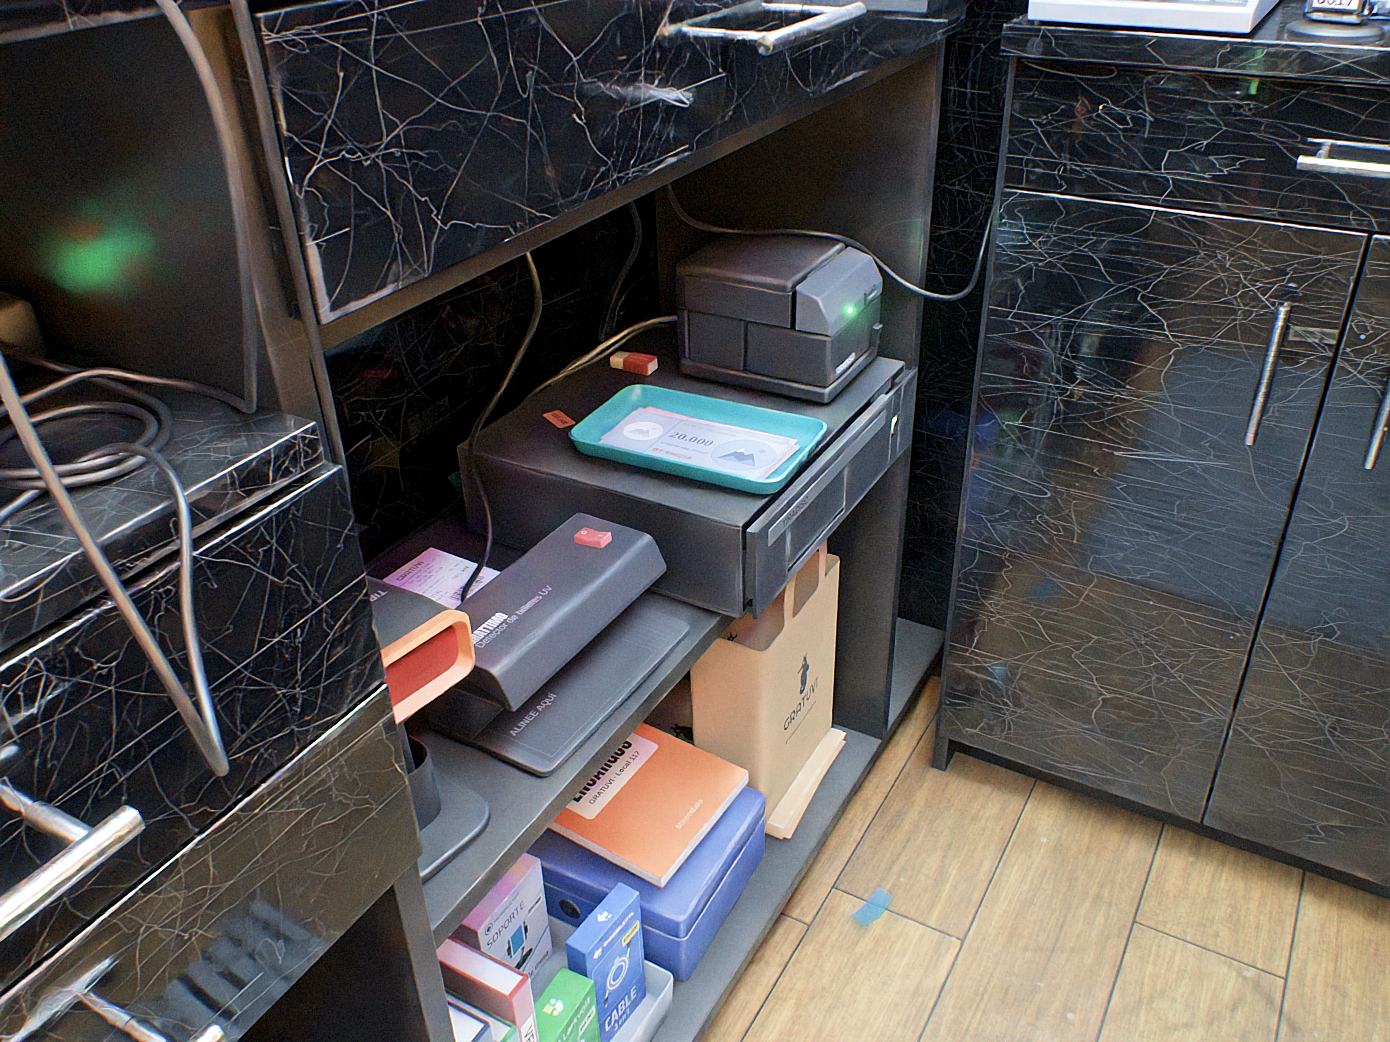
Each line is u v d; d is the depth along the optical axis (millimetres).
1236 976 1179
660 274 1211
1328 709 1123
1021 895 1271
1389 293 929
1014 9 1143
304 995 712
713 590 898
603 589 819
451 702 773
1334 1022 1133
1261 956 1199
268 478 424
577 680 835
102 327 479
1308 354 981
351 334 468
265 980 489
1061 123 992
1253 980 1175
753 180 1107
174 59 385
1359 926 1228
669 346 1136
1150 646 1187
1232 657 1147
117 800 399
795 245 1048
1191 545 1113
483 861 703
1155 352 1044
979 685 1320
